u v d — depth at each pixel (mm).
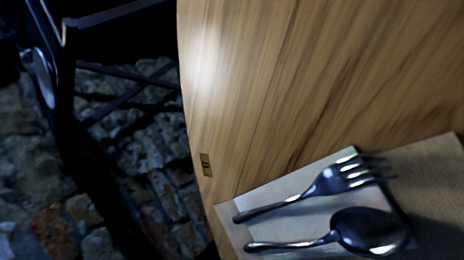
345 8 167
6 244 619
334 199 206
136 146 1049
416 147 158
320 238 209
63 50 559
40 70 724
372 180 174
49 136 904
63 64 566
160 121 1187
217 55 262
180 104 1305
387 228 178
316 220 224
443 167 151
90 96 1081
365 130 178
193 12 271
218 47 258
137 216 806
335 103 188
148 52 1381
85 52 1176
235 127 272
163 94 1301
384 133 170
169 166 955
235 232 322
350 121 184
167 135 1155
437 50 140
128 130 1068
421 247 172
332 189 199
